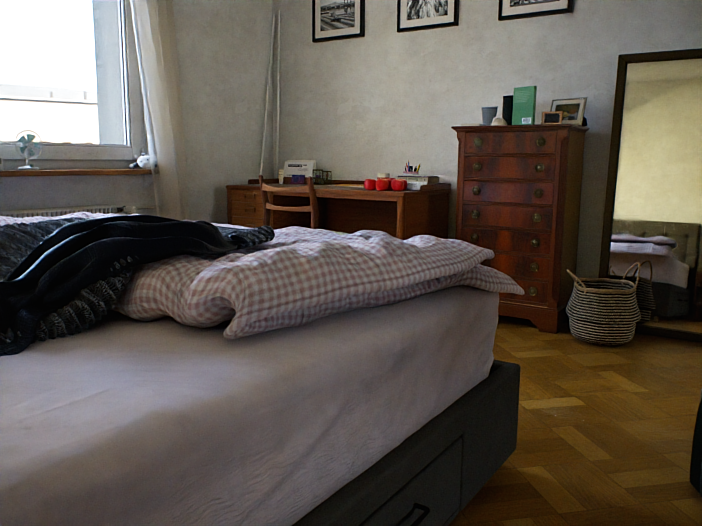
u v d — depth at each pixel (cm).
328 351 113.4
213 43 427.3
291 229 188.2
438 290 162.2
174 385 92.5
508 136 341.9
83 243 126.9
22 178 326.0
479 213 356.6
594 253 366.8
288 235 174.3
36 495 66.3
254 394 94.8
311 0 452.8
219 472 89.5
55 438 74.9
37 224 147.1
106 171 347.9
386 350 126.1
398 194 352.7
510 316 353.2
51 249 124.7
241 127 457.4
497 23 381.2
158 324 125.8
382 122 433.4
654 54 333.7
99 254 121.6
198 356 105.9
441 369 149.1
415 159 423.0
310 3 453.6
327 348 114.2
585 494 176.2
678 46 330.3
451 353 153.4
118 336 117.1
